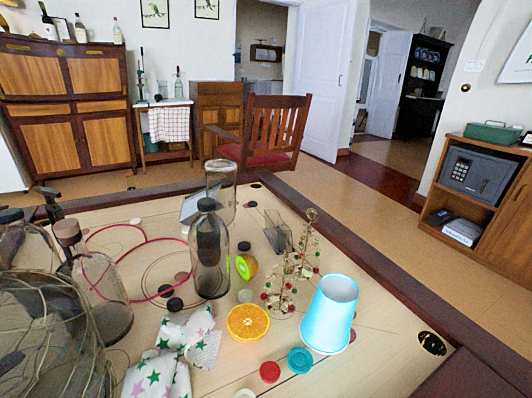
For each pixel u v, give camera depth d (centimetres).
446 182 160.9
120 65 204.1
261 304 45.1
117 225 64.2
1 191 191.9
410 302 43.6
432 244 168.8
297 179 266.2
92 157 225.1
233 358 35.1
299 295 47.3
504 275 139.2
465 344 35.8
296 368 33.4
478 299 123.5
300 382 32.2
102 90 205.3
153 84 263.8
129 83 251.4
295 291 40.4
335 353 36.0
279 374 32.5
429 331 39.6
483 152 142.3
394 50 416.8
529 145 130.8
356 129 541.9
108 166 235.5
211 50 276.7
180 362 33.2
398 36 404.3
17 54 169.7
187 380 30.7
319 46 290.8
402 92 442.6
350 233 63.8
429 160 209.9
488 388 30.9
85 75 194.0
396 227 188.7
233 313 39.4
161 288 45.9
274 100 140.7
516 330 108.8
